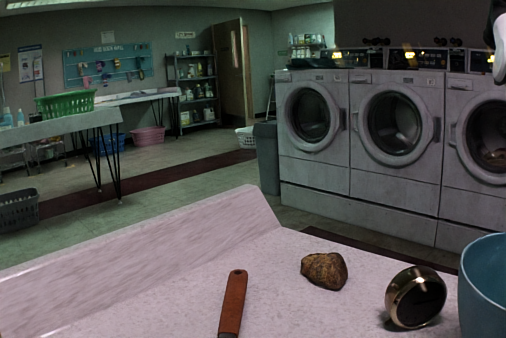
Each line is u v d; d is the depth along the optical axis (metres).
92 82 5.806
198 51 6.915
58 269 0.455
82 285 0.469
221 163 4.703
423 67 2.545
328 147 2.711
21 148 4.740
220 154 5.185
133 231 0.547
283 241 0.671
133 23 6.112
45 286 0.435
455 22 2.566
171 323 0.454
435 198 2.168
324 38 7.108
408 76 2.119
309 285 0.526
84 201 3.567
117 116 3.205
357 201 2.640
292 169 3.030
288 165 3.052
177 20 6.702
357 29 3.279
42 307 0.422
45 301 0.428
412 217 2.328
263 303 0.491
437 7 2.642
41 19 4.963
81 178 4.431
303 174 2.955
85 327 0.437
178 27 6.749
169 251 0.571
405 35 2.942
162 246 0.567
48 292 0.435
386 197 2.442
